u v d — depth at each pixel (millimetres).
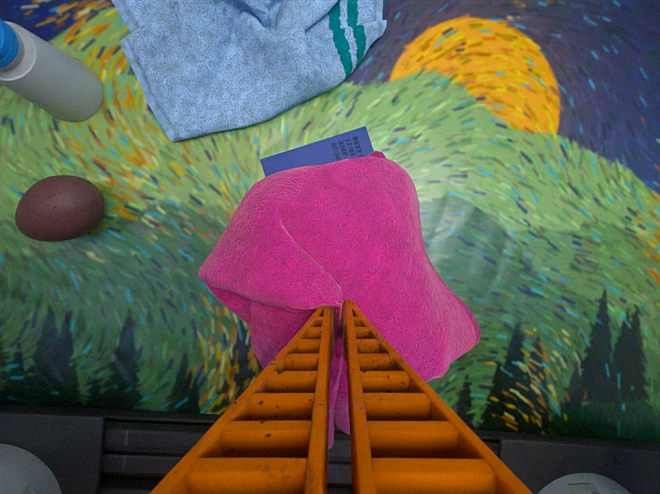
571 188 408
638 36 409
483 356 406
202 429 356
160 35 357
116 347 381
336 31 366
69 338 378
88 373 380
